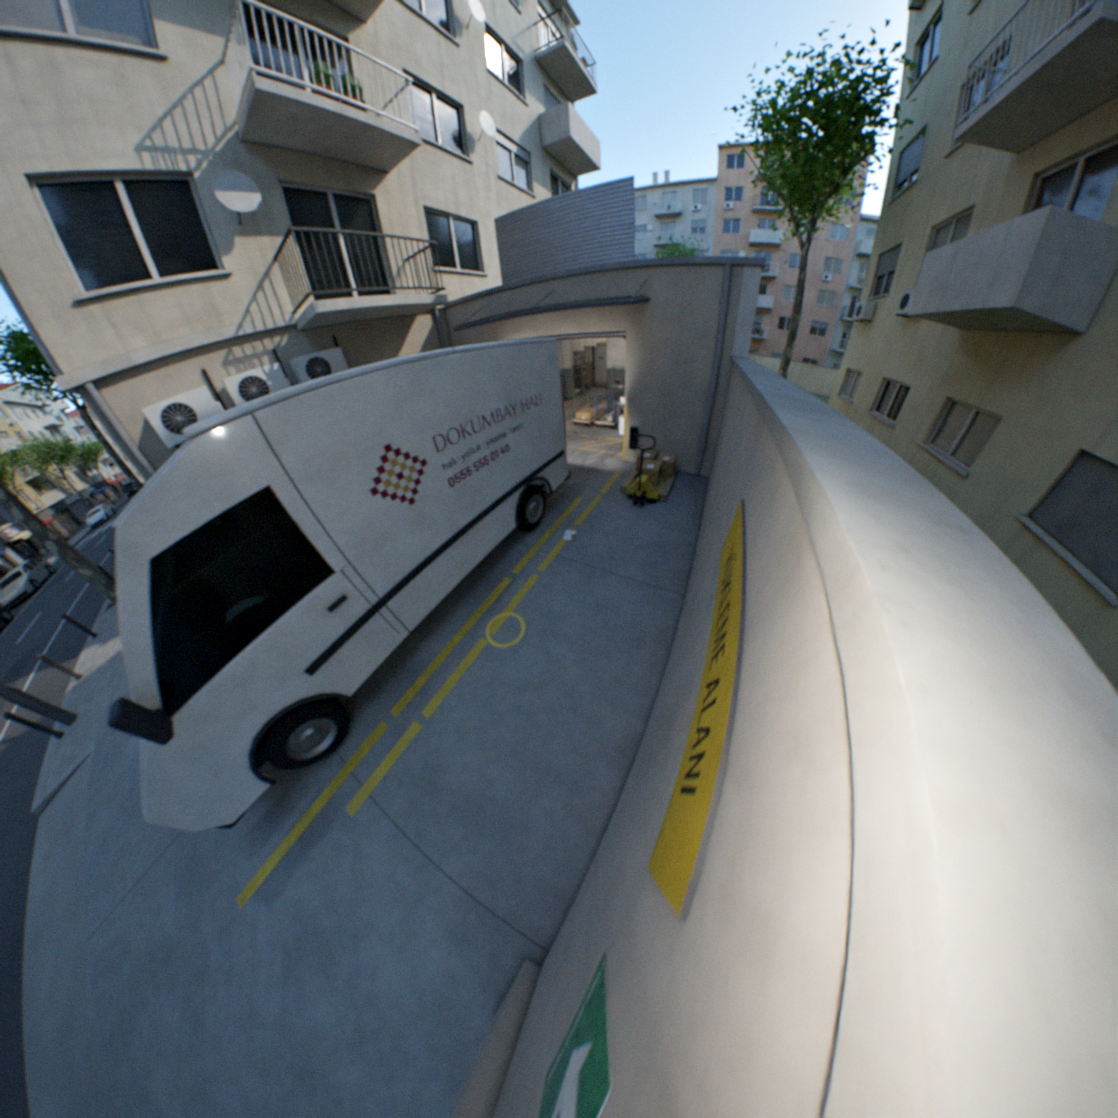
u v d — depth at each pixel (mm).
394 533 1871
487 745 1759
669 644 2387
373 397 1436
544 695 2086
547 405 3259
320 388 1137
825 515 279
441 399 1915
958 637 117
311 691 1389
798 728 230
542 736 1820
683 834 340
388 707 1945
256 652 1058
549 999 340
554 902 961
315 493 1279
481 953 715
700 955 134
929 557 182
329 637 1501
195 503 730
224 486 836
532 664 2316
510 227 3590
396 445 1699
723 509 1585
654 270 3135
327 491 1344
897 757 89
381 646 1928
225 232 1417
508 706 2013
